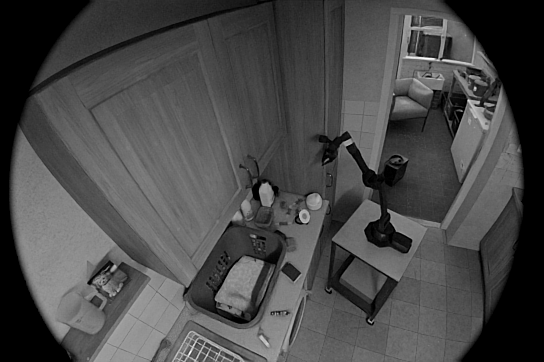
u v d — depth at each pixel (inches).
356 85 62.40
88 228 28.63
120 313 27.90
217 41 27.73
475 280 73.72
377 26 50.34
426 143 136.56
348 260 81.32
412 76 168.48
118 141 18.99
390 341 66.84
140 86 19.89
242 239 55.44
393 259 51.71
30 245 21.65
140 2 28.36
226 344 43.68
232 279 51.70
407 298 75.44
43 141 17.19
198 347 44.04
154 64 20.41
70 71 14.50
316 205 64.47
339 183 89.58
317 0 35.53
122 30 27.35
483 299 67.81
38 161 21.69
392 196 110.40
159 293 43.02
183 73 24.04
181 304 49.86
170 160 24.75
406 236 53.11
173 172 25.47
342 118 70.98
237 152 37.18
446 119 153.49
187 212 28.77
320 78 44.93
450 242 85.45
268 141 48.01
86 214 28.13
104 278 27.75
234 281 51.61
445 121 151.75
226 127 33.17
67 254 26.25
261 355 41.46
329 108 50.24
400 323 70.09
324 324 74.61
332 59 45.46
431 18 235.23
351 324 73.05
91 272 27.93
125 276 30.55
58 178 22.96
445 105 152.22
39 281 22.73
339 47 50.65
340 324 73.70
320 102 48.44
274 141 50.71
